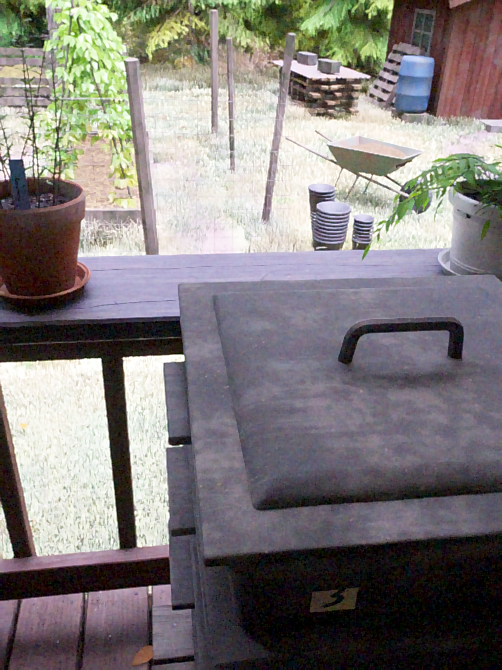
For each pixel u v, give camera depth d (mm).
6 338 854
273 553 394
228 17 15752
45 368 3740
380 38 14809
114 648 1280
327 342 599
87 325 862
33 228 811
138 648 1282
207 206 6433
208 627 479
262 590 431
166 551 1286
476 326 638
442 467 451
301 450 461
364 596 458
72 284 925
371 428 486
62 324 856
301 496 429
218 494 435
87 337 871
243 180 6827
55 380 3587
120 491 1212
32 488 2880
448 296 697
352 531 410
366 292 698
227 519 415
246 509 424
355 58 15884
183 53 15540
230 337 609
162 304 908
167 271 1009
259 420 491
